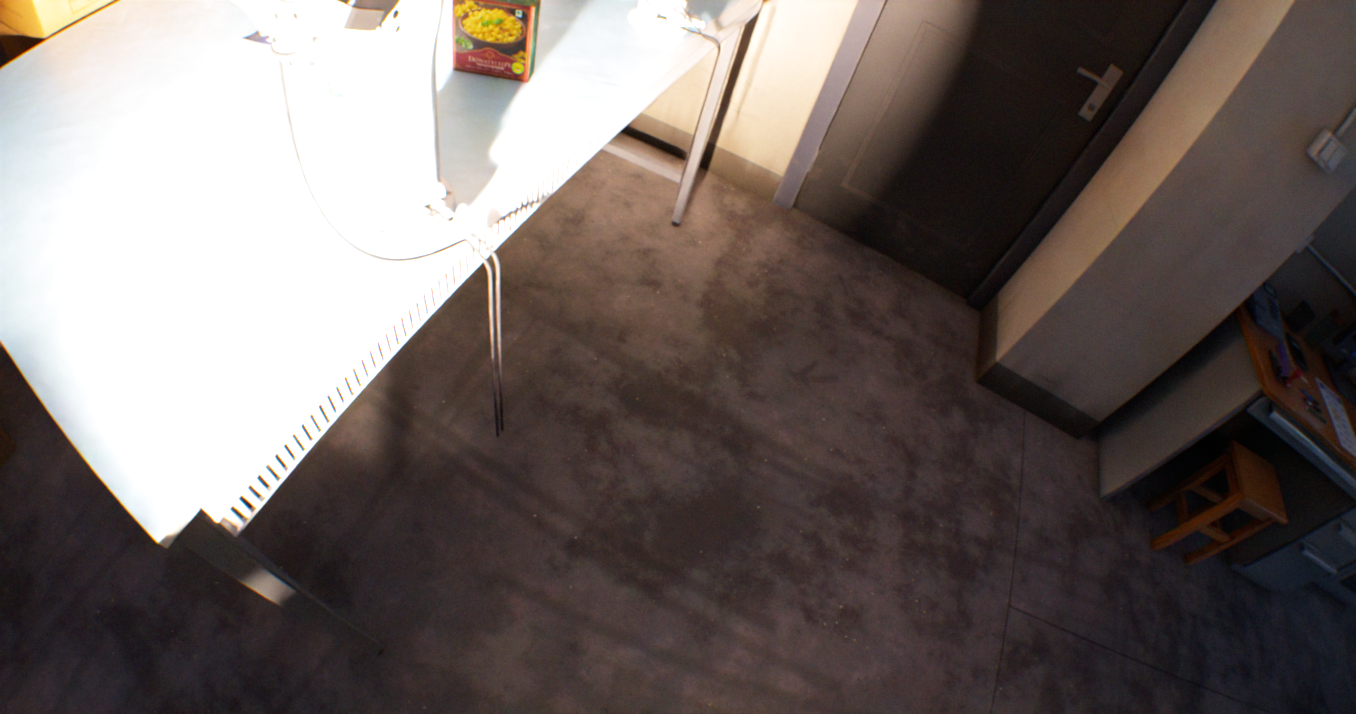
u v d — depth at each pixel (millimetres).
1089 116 1510
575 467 1436
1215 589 1549
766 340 1830
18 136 574
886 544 1471
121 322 463
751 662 1216
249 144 660
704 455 1535
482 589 1199
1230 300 1259
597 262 1882
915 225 2084
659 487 1451
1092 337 1584
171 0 887
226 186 607
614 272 1871
